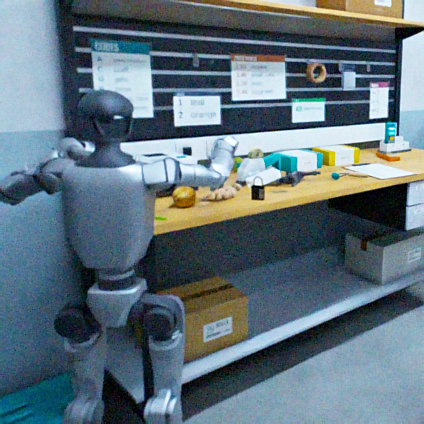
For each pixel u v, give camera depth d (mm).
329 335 2777
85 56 2013
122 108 1420
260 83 2569
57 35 1979
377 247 2853
